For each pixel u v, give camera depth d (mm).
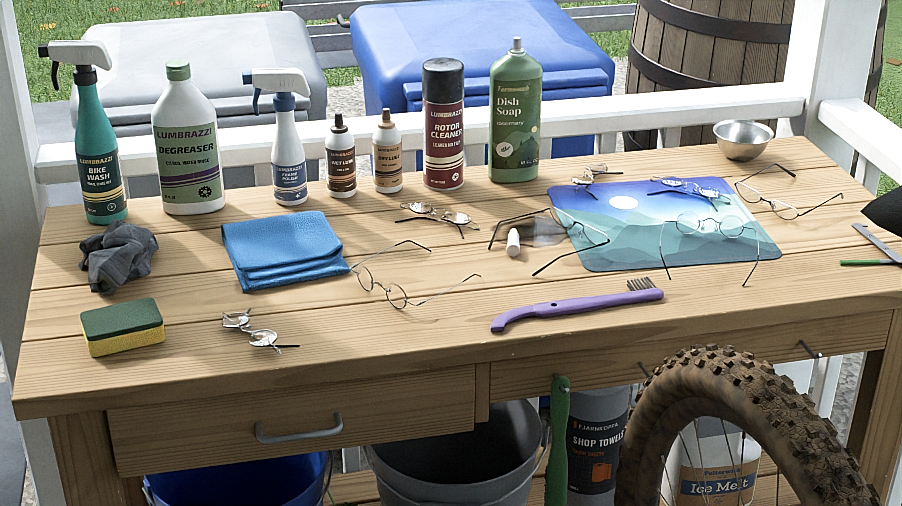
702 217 1738
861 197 1802
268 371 1399
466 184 1838
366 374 1433
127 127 2053
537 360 1517
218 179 1732
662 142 2051
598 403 1883
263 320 1492
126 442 1418
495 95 1766
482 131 1929
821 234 1696
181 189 1719
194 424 1427
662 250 1650
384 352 1429
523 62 1748
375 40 2358
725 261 1623
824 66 1994
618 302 1519
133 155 1819
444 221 1729
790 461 1004
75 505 1470
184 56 2245
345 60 4752
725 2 2249
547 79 2208
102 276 1521
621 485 1473
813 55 1996
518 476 1745
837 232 1701
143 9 5357
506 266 1613
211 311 1510
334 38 3517
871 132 1899
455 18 2446
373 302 1535
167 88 1661
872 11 1961
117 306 1461
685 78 2349
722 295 1547
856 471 977
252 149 1855
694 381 1195
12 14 1733
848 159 2102
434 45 2298
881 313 1611
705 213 1749
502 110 1775
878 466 1766
